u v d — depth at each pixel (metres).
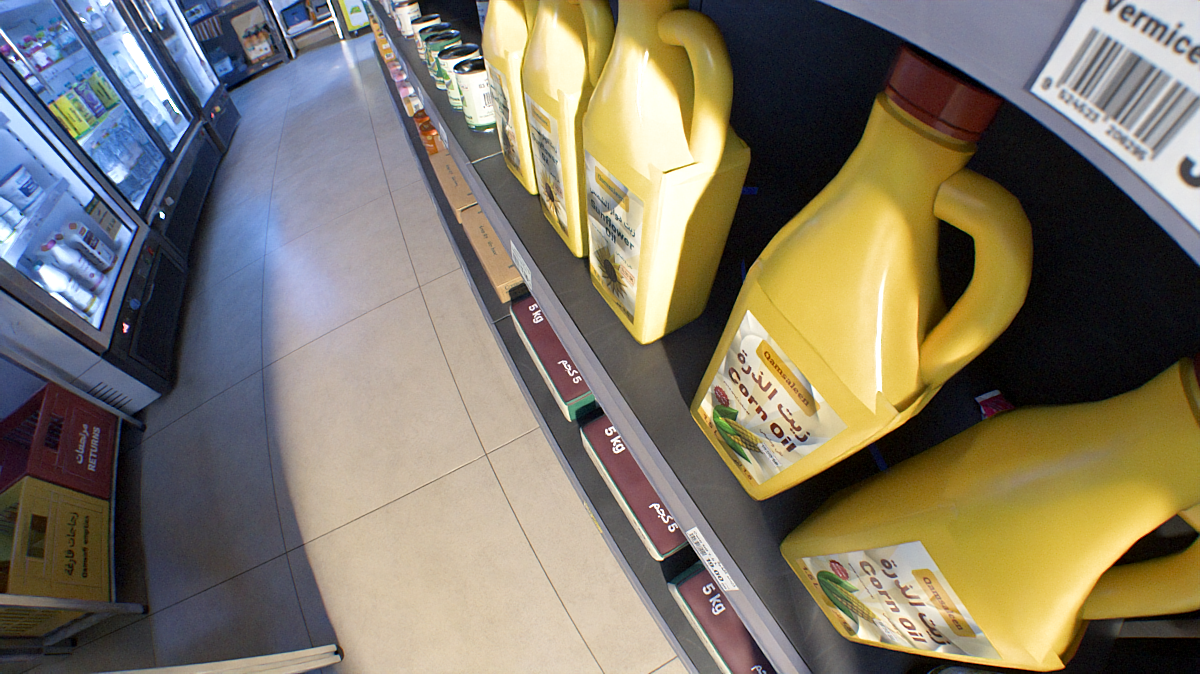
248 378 0.982
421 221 1.331
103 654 0.471
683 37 0.176
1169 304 0.164
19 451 0.511
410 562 0.753
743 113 0.552
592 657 0.665
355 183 1.491
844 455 0.179
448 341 1.061
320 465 0.858
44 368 0.540
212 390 0.954
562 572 0.760
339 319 1.101
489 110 0.569
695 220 0.258
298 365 1.012
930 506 0.129
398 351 1.042
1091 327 0.239
